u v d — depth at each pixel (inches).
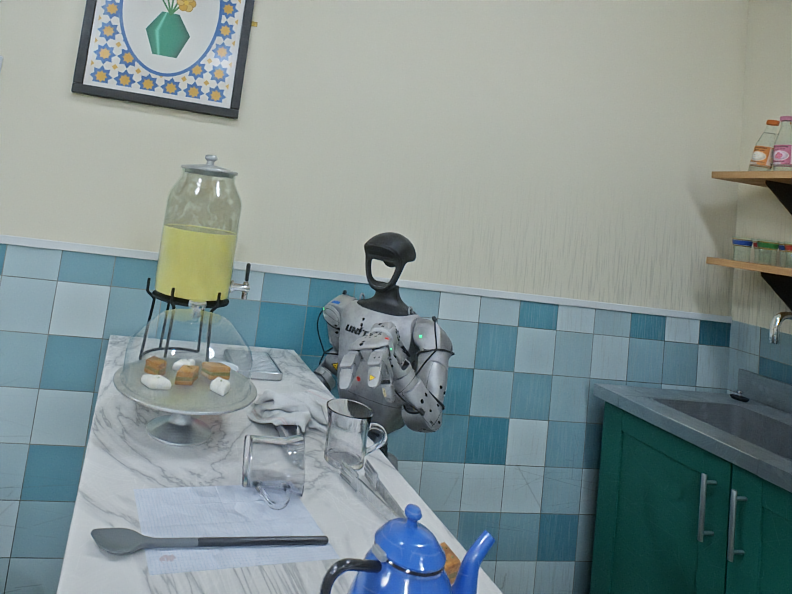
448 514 68.37
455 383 69.67
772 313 73.82
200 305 40.09
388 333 45.02
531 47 75.06
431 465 68.34
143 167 63.69
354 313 55.65
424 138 71.00
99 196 62.51
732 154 80.72
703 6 81.40
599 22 77.54
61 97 62.38
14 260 60.30
